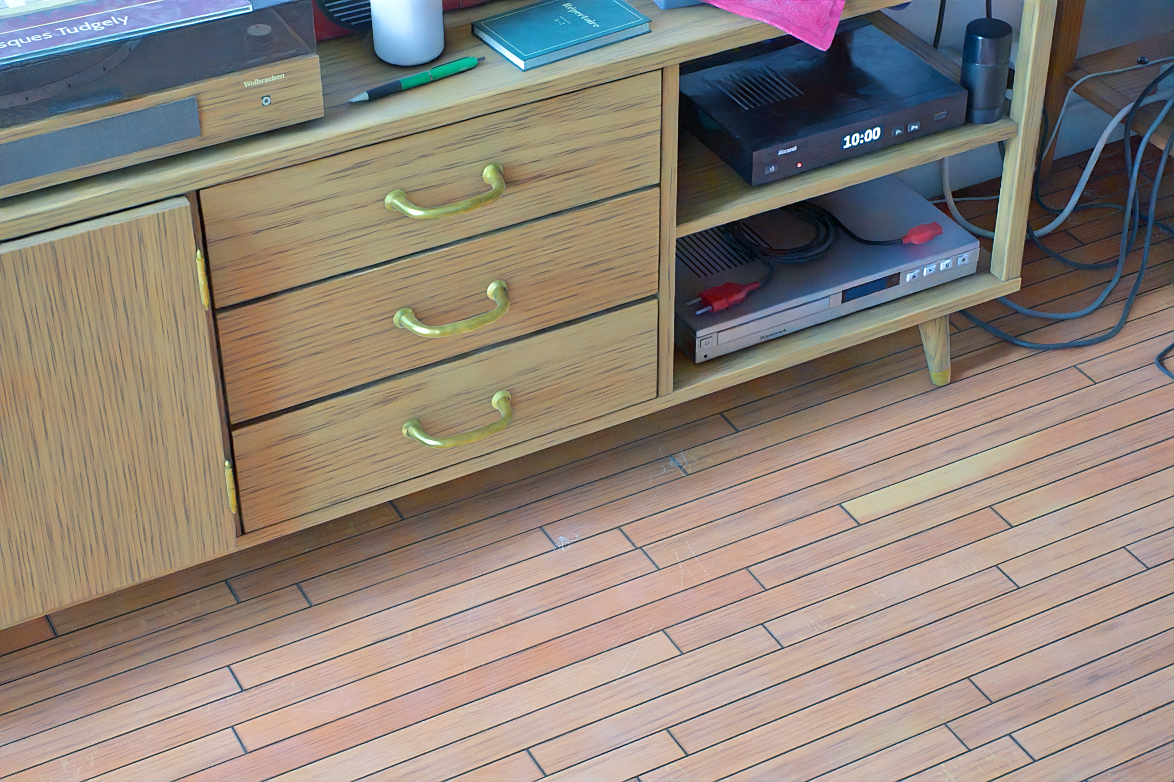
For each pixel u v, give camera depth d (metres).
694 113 2.212
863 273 2.302
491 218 1.976
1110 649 2.116
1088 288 2.631
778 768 1.990
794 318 2.275
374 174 1.887
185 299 1.841
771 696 2.066
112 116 1.741
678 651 2.116
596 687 2.079
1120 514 2.282
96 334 1.817
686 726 2.034
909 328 2.563
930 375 2.469
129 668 2.103
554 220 2.013
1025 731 2.027
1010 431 2.400
